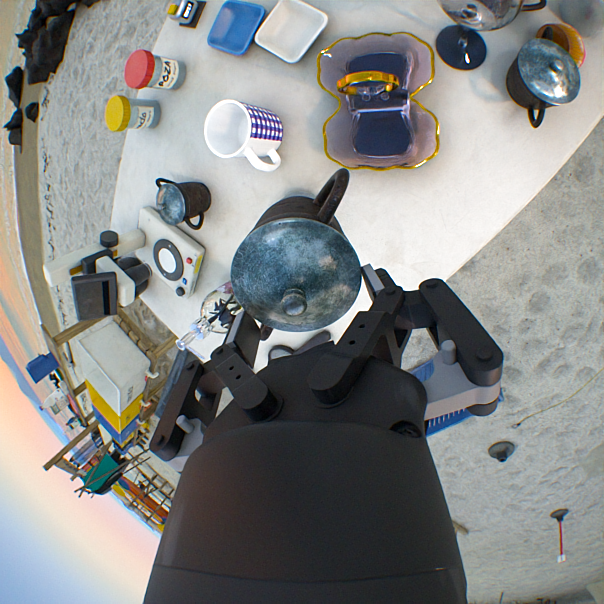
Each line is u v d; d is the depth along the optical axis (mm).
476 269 962
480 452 1336
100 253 475
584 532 1112
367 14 241
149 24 987
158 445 95
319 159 380
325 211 139
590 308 747
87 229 2164
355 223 404
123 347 1459
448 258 361
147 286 740
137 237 566
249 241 145
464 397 71
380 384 80
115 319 1513
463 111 261
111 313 477
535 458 1156
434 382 78
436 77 254
